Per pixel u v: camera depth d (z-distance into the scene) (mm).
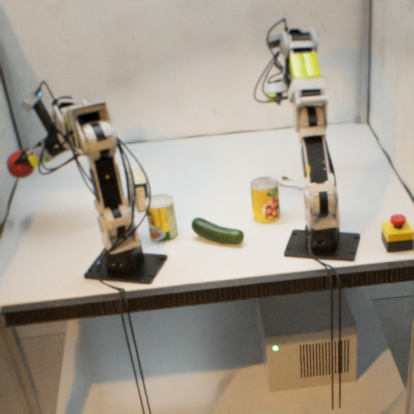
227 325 2780
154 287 1871
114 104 2454
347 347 2422
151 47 2351
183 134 2551
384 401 2442
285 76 1912
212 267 1928
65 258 1988
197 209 2165
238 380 2544
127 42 2334
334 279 1903
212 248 1999
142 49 2351
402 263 1918
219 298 1888
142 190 2123
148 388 2529
